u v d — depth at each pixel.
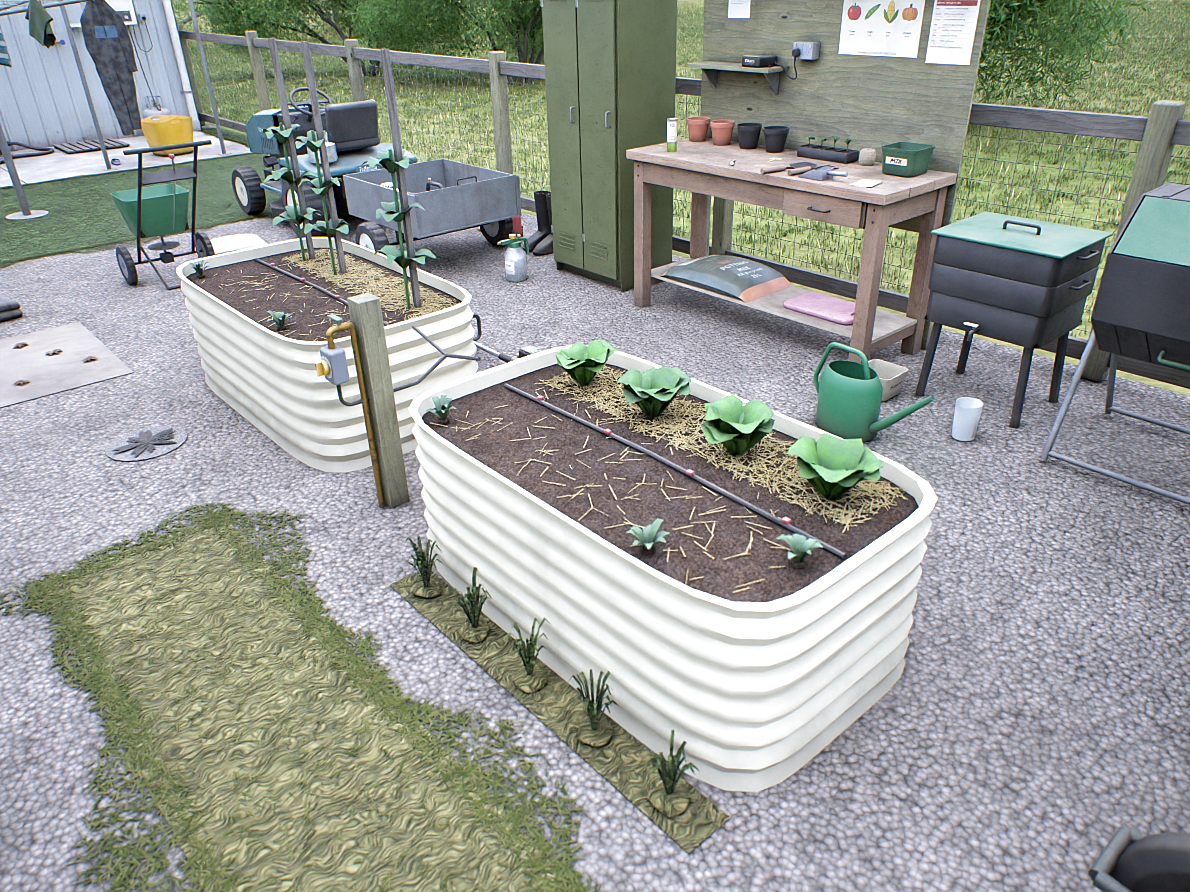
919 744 2.226
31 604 2.813
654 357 4.471
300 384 3.374
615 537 2.184
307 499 3.334
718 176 4.375
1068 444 3.573
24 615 2.757
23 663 2.572
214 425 3.904
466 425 2.744
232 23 16.253
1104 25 8.461
